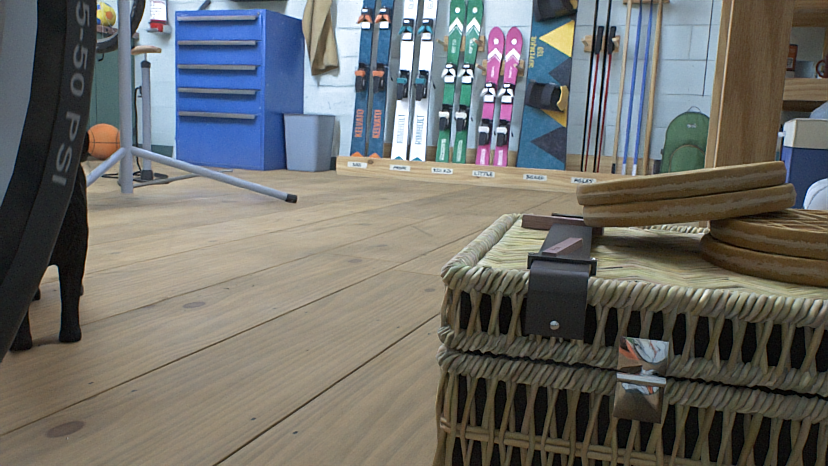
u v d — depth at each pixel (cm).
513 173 389.6
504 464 49.1
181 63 445.6
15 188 36.2
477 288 47.5
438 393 50.9
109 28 486.1
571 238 56.5
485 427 49.2
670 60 380.0
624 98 391.2
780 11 79.4
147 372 90.5
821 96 252.8
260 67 424.0
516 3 407.3
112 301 122.8
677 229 74.3
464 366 48.4
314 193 315.3
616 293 45.2
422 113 420.6
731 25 81.5
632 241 65.1
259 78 425.2
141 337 104.0
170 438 72.3
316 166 442.3
